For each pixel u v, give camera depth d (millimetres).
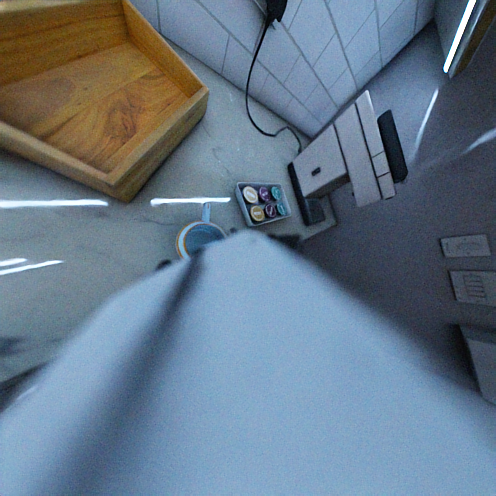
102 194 162
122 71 189
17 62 125
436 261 489
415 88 421
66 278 134
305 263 1003
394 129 256
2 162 123
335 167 346
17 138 103
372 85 490
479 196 388
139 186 178
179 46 269
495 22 312
